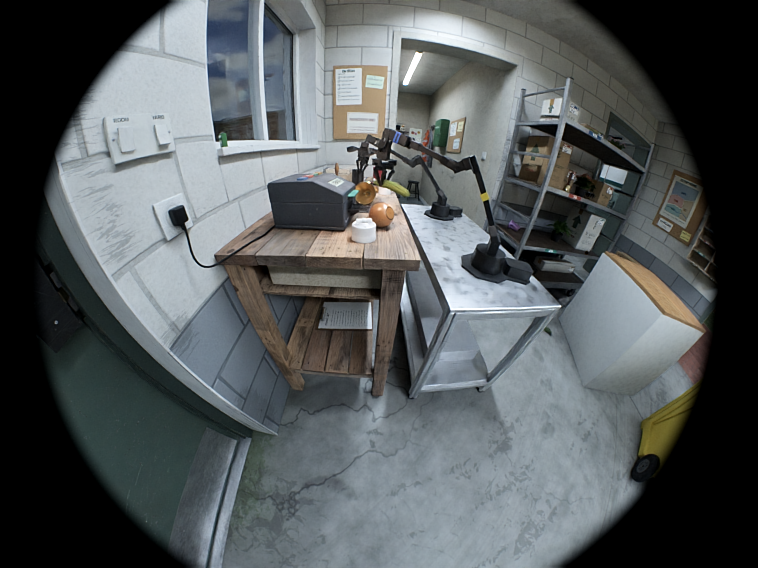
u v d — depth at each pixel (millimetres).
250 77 602
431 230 1030
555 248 1441
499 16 702
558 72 888
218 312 486
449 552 381
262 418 676
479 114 1723
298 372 889
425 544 422
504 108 1281
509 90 1148
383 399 988
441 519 505
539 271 1771
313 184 489
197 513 324
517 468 635
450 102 2460
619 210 1651
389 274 494
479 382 929
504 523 438
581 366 1012
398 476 673
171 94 212
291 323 1057
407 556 385
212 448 532
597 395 845
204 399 513
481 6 675
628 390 746
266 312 641
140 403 301
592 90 880
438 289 654
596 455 549
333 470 683
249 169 572
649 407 614
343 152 1522
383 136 641
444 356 997
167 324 310
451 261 767
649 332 540
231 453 635
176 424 405
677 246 887
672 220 912
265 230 576
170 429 376
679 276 875
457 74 2046
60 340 114
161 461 298
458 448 763
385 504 572
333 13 798
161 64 154
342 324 1050
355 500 583
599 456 537
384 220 564
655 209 1133
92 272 172
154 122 199
